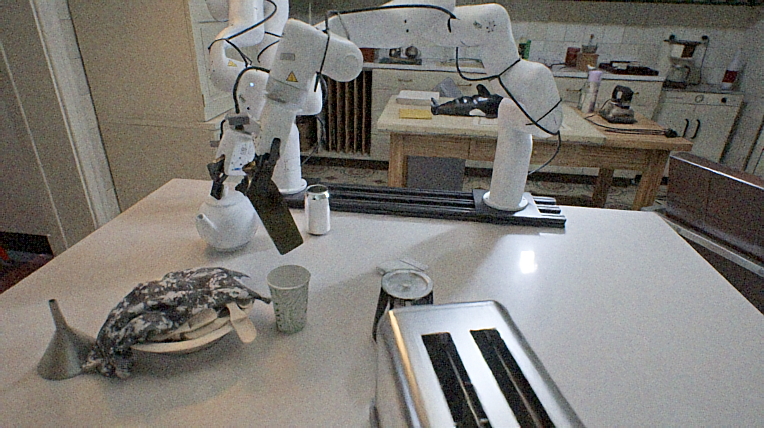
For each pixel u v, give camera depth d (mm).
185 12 1762
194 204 1315
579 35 3596
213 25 1967
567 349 803
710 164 1322
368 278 991
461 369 493
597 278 1017
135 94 1939
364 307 897
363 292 943
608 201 3328
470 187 3503
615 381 738
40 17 1690
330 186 1398
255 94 971
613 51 3615
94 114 2008
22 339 787
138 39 1832
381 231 1195
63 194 2021
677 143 1806
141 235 1138
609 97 3246
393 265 1018
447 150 2020
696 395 716
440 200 1318
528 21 3600
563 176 3624
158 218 1227
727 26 3438
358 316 871
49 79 1784
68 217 2075
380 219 1260
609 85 3210
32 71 1778
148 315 712
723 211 1314
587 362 775
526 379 469
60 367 709
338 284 967
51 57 1754
